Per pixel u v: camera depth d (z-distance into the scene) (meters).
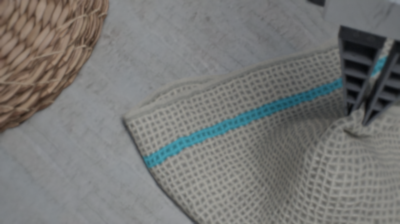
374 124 0.389
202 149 0.484
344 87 0.362
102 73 0.522
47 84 0.489
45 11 0.488
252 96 0.509
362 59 0.342
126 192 0.494
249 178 0.473
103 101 0.515
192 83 0.516
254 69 0.515
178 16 0.536
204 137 0.490
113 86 0.519
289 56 0.518
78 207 0.491
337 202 0.389
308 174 0.394
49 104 0.511
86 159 0.502
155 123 0.487
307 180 0.396
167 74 0.521
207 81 0.516
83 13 0.489
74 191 0.495
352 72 0.352
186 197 0.471
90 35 0.501
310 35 0.529
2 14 0.487
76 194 0.494
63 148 0.505
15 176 0.499
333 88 0.496
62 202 0.492
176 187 0.474
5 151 0.505
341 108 0.471
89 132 0.508
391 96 0.358
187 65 0.523
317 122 0.410
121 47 0.529
